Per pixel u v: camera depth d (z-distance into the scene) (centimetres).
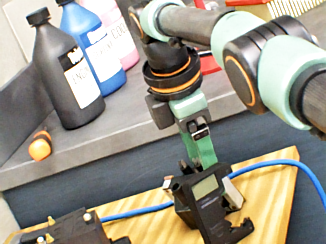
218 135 126.0
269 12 145.9
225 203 107.7
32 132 151.5
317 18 140.7
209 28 72.2
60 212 137.4
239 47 63.5
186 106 96.2
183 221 112.2
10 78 153.9
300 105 58.9
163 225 113.8
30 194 137.4
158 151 129.2
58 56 136.3
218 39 68.9
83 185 134.5
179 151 128.4
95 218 105.2
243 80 63.8
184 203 105.3
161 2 88.1
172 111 97.9
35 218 139.0
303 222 128.3
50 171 133.7
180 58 95.1
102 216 126.8
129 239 112.2
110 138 129.1
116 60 154.6
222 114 123.5
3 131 141.8
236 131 125.1
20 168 134.8
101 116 140.9
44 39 137.3
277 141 124.2
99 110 141.3
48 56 136.0
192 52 98.3
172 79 94.7
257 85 62.7
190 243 104.9
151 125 126.7
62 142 135.9
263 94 61.9
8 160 140.0
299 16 147.4
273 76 60.4
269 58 61.6
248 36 64.5
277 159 113.9
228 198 106.6
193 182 96.1
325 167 124.0
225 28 68.7
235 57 63.9
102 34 152.4
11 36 159.0
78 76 138.5
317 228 128.1
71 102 138.1
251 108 66.2
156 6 88.0
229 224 98.7
